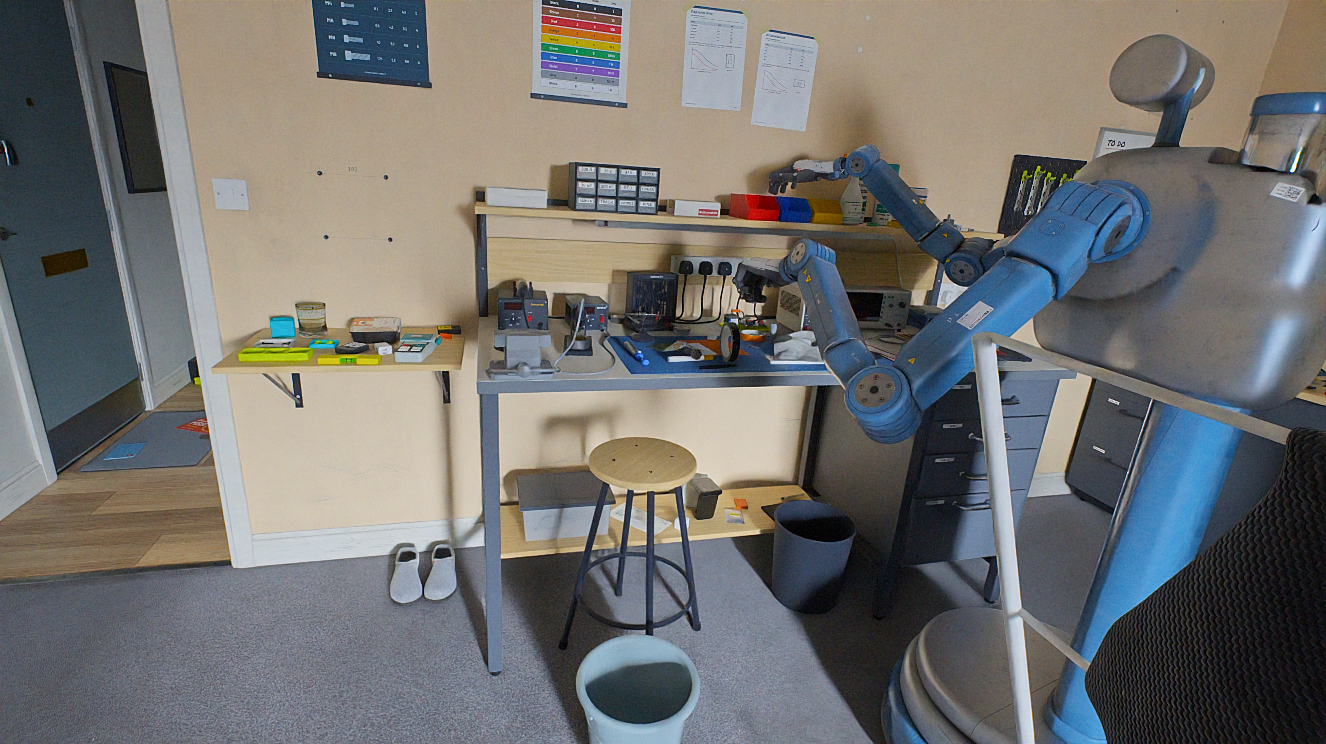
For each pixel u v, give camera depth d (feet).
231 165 5.816
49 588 6.459
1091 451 9.582
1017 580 1.627
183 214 5.789
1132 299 3.628
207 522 7.784
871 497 7.089
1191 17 8.025
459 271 6.648
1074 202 3.418
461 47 6.002
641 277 6.363
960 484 6.468
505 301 6.040
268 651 5.843
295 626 6.174
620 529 7.134
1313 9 8.096
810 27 6.805
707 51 6.601
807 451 8.243
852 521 6.950
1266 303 3.143
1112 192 3.391
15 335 7.818
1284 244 3.107
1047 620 7.043
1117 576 3.977
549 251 6.701
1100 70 7.920
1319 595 0.794
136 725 5.009
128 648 5.765
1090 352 3.855
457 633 6.231
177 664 5.625
